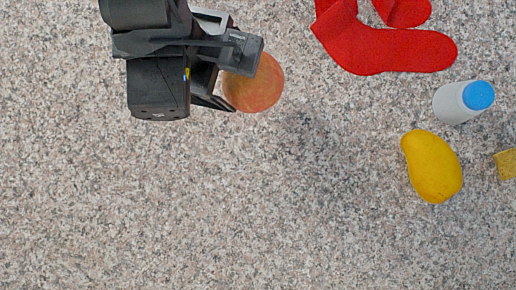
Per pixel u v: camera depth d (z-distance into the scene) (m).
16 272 0.836
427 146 0.793
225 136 0.845
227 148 0.844
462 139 0.846
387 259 0.840
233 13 0.851
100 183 0.841
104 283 0.836
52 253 0.837
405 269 0.839
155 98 0.548
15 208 0.839
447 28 0.852
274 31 0.850
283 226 0.841
